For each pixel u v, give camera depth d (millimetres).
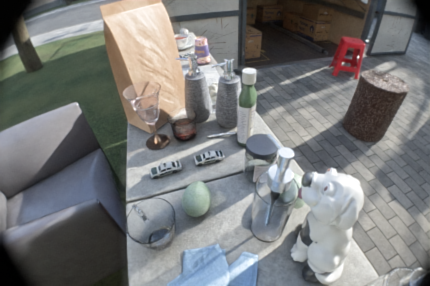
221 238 390
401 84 1523
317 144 1757
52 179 923
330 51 3440
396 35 3145
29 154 848
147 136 614
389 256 1062
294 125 1954
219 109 590
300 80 2627
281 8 4730
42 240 509
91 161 1040
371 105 1575
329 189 245
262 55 3284
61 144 941
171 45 578
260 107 2190
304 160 1629
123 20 456
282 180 282
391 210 1274
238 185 478
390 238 1139
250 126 522
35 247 504
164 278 339
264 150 417
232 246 379
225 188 473
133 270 348
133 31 477
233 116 592
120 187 1429
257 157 416
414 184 1410
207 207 401
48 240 520
